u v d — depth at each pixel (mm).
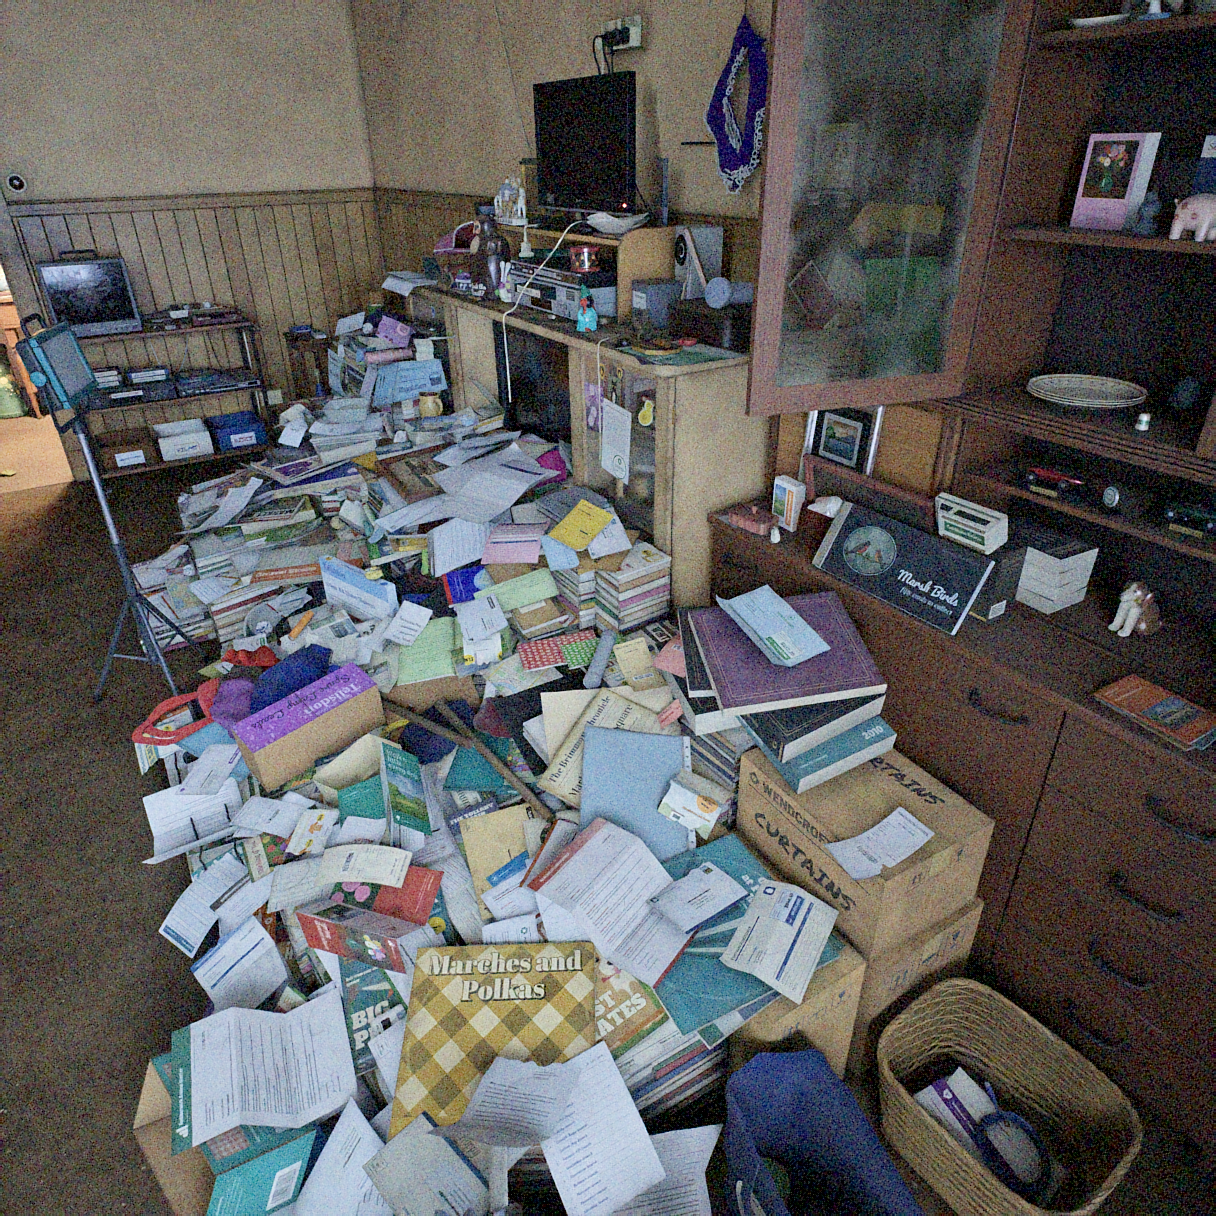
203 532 2994
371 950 1467
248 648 2662
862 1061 1551
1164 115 1380
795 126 1247
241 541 3056
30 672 2849
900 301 1469
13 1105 1547
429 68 3737
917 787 1556
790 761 1540
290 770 1956
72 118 3917
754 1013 1323
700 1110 1486
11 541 3825
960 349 1502
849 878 1444
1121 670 1421
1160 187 1393
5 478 4579
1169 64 1356
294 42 4254
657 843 1620
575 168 2466
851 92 1759
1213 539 1358
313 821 1734
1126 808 1329
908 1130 1375
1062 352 1628
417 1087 1295
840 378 1472
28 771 2389
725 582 2099
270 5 4142
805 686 1524
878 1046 1417
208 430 4734
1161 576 1581
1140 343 1504
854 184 1644
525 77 3078
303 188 4538
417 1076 1307
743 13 2121
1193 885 1268
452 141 3735
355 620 2457
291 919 1624
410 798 1673
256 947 1654
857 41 1717
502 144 3356
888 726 1595
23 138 3854
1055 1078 1439
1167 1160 1434
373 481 2841
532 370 2798
